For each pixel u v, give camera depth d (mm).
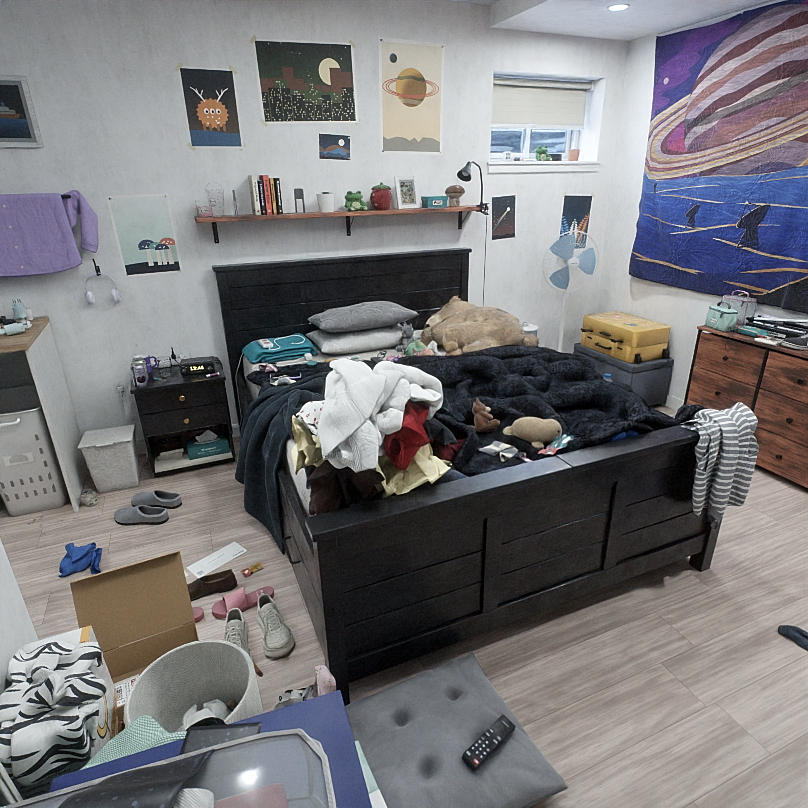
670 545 2118
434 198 3322
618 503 1884
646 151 3641
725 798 1435
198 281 3099
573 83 3706
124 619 1804
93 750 1195
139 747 1088
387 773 1387
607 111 3766
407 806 1312
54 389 2715
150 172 2819
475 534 1674
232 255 3123
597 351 3898
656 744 1574
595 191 3960
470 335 2882
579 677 1788
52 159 2639
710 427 1882
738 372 2991
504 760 1404
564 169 3779
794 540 2433
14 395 2840
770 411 2861
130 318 3026
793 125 2783
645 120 3625
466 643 1926
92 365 3034
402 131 3255
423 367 2535
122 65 2619
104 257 2872
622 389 2245
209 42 2724
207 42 2720
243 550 2429
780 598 2104
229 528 2588
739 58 2980
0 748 1062
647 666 1824
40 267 2701
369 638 1650
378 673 1816
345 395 1445
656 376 3706
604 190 3989
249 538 2513
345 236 3345
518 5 2975
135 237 2894
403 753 1420
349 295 3422
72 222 2694
